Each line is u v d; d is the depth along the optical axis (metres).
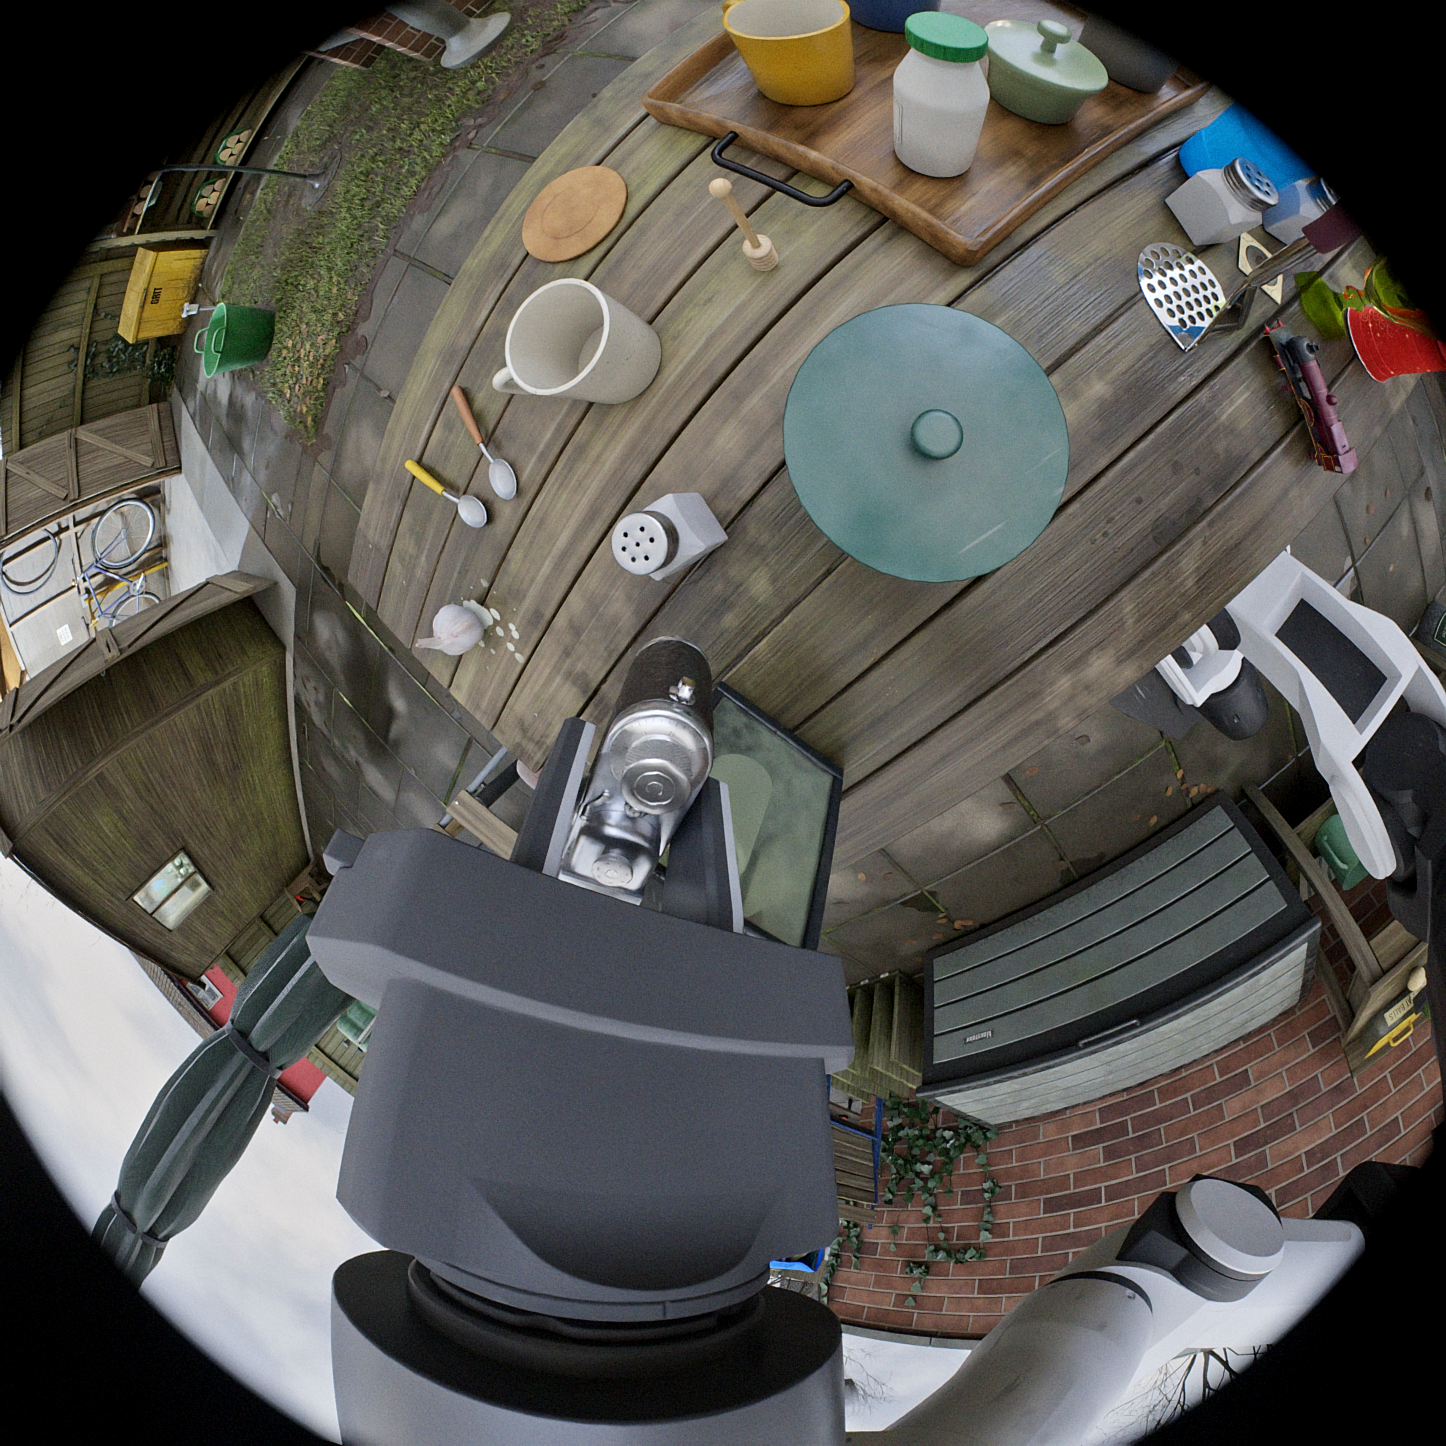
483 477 0.354
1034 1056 0.906
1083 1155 0.850
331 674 1.801
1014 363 0.164
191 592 1.314
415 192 0.560
